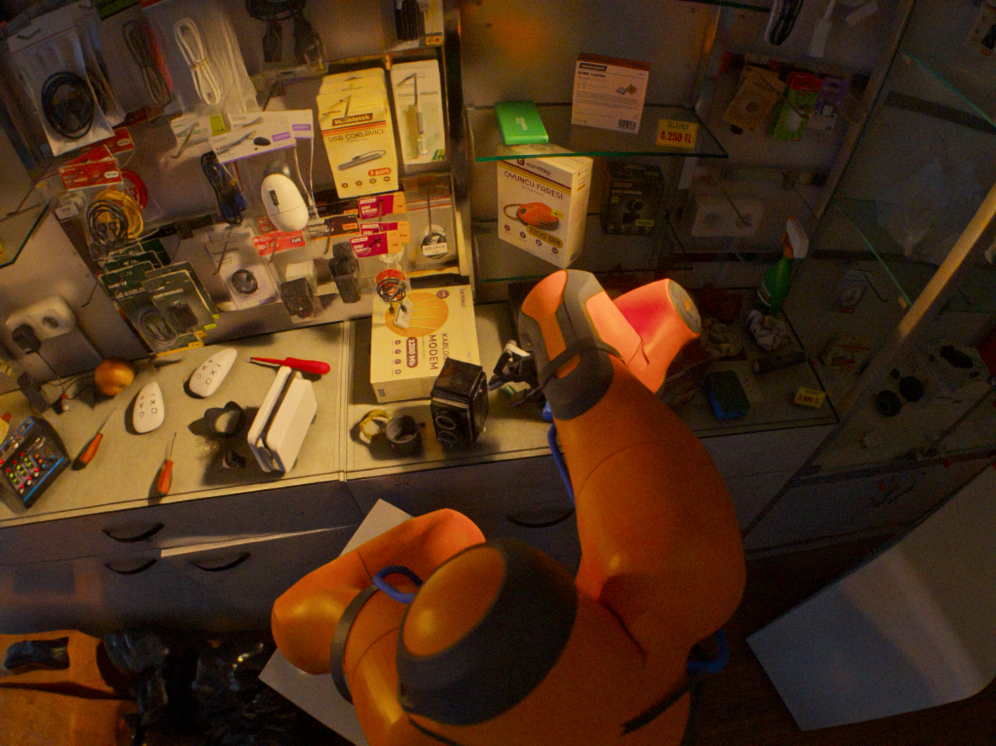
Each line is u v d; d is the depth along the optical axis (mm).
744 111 797
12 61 488
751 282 1266
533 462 1021
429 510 1132
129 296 872
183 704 1470
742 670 1771
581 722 260
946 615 972
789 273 1079
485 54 724
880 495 1545
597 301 540
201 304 879
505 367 813
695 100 812
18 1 408
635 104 720
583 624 271
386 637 395
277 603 545
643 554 301
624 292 1110
